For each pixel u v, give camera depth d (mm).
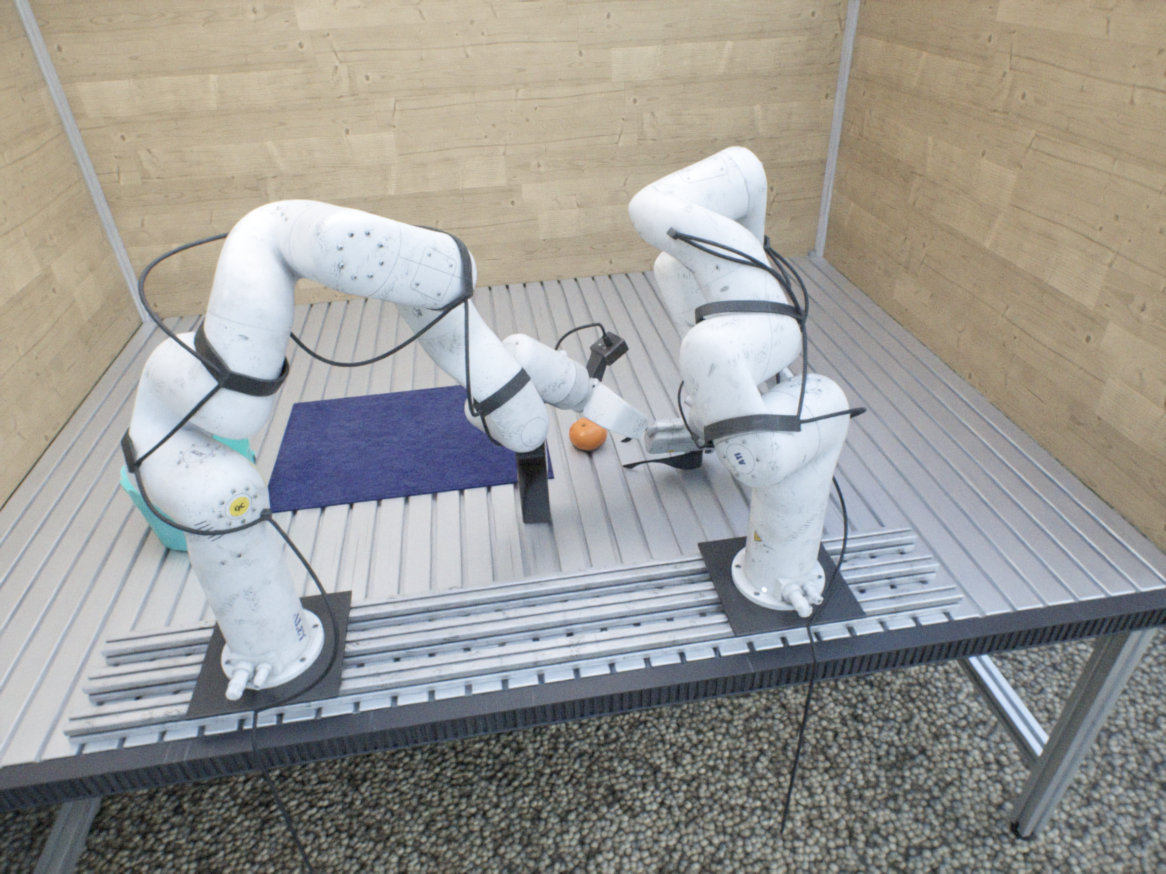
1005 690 1496
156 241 1847
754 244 864
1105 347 1184
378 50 1696
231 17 1620
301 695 924
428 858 1484
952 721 1689
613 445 1421
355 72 1713
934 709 1716
